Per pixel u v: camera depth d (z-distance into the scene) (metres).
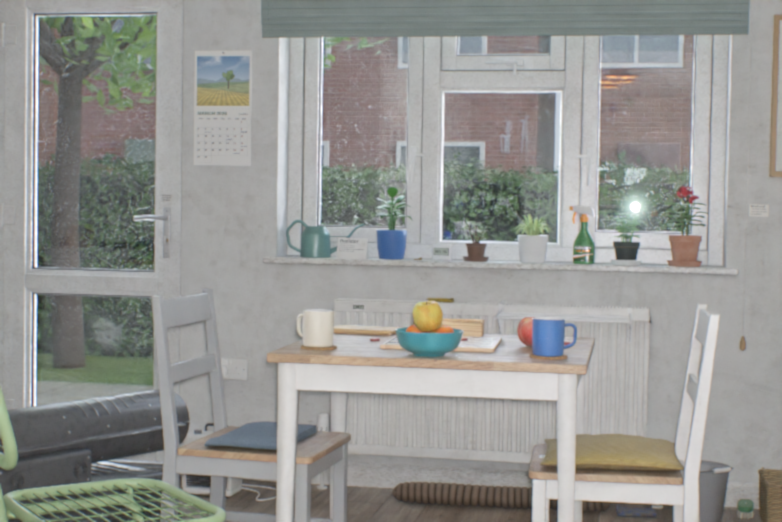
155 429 4.271
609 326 4.950
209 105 5.332
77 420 4.051
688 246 5.007
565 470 3.237
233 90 5.312
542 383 3.246
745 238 4.976
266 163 5.302
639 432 4.937
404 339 3.305
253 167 5.313
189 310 3.789
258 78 5.296
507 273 5.143
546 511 3.708
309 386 3.353
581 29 4.999
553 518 4.778
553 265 5.061
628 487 3.329
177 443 3.603
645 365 4.931
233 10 5.304
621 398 4.945
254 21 5.290
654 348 5.052
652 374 5.056
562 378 3.230
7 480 3.750
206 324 3.940
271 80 5.286
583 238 5.083
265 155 5.302
